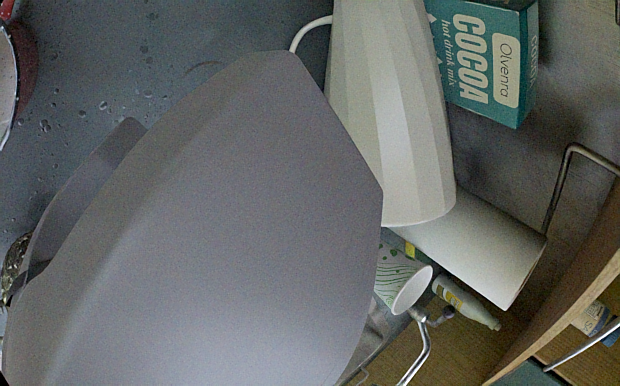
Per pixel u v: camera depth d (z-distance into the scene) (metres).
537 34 0.221
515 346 0.506
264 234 0.057
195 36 0.216
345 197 0.082
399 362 0.776
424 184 0.242
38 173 0.176
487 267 0.312
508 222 0.321
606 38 0.179
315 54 0.288
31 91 0.138
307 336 0.071
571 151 0.244
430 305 0.851
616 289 0.286
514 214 0.493
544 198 0.404
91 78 0.179
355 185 0.087
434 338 0.783
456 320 0.791
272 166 0.059
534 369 0.310
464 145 0.497
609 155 0.255
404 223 0.245
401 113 0.231
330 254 0.074
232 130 0.051
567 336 0.293
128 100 0.206
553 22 0.226
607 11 0.158
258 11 0.236
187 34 0.211
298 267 0.065
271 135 0.059
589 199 0.320
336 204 0.077
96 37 0.168
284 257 0.062
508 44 0.214
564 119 0.294
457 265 0.347
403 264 0.398
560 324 0.197
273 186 0.059
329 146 0.077
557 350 0.289
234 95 0.056
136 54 0.194
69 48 0.157
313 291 0.070
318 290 0.071
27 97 0.129
